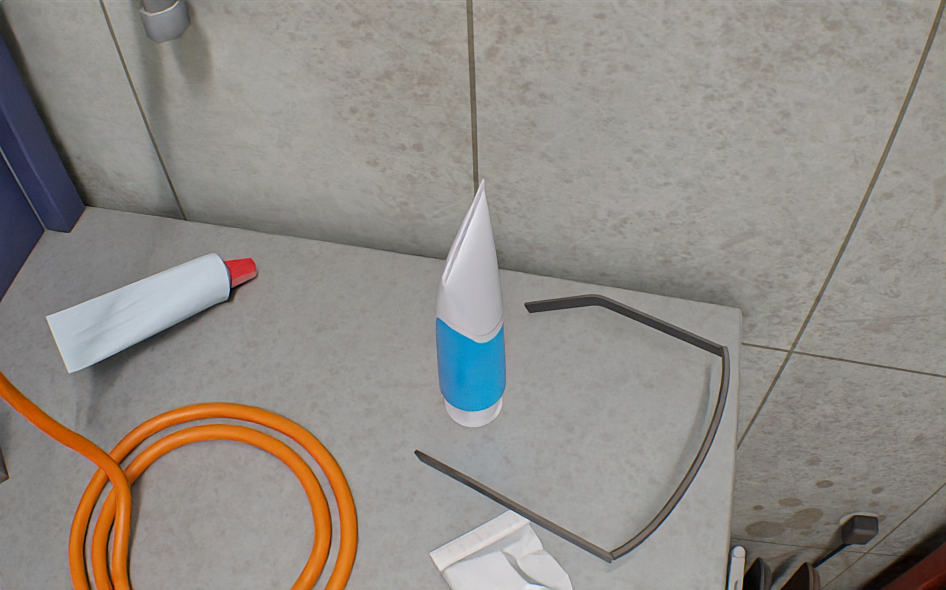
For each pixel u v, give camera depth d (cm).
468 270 35.3
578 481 44.4
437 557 40.7
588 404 47.5
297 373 49.8
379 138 49.0
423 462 45.4
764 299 52.1
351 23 42.2
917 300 47.8
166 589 40.7
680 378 48.3
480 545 41.0
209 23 44.2
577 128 44.6
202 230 58.0
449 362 40.7
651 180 46.3
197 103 50.0
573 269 54.7
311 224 57.8
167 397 48.9
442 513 43.5
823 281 49.1
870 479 68.7
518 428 46.7
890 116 37.4
